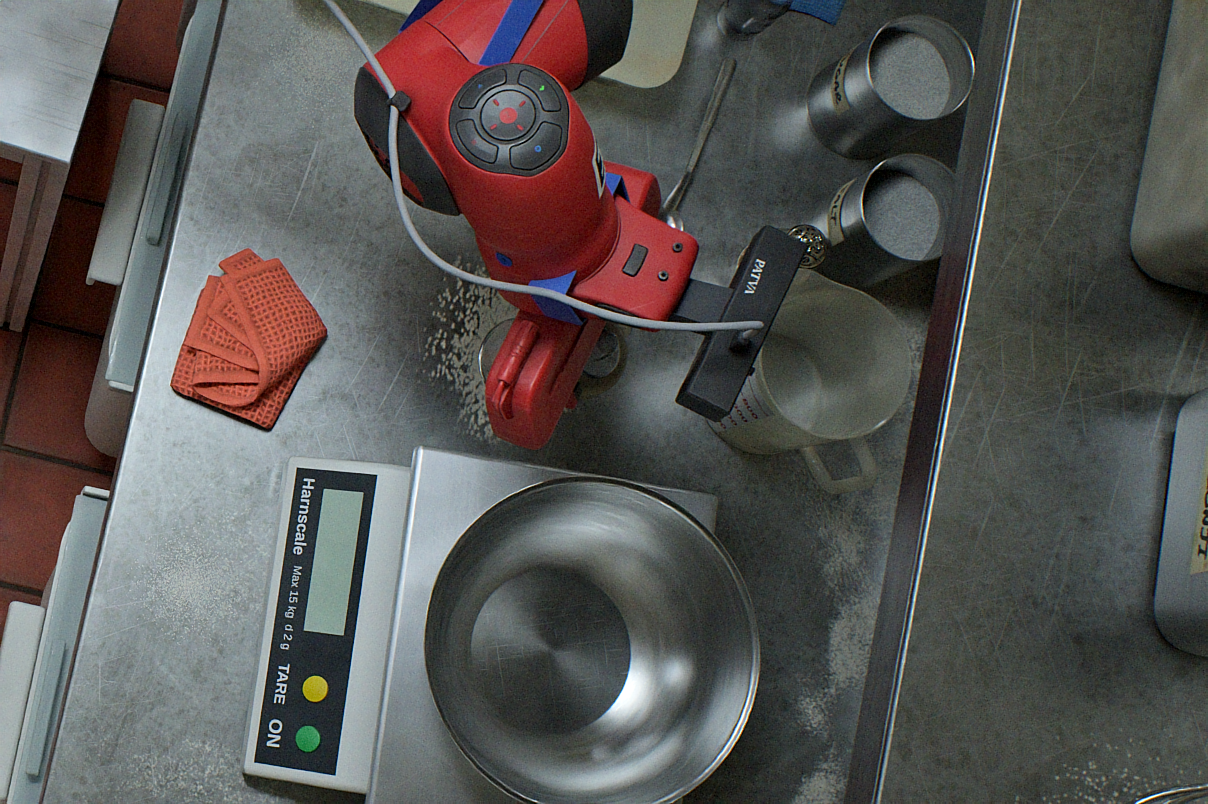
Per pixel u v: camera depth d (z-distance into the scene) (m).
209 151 1.733
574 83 1.333
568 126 1.235
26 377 2.615
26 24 1.823
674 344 1.731
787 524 1.717
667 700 1.570
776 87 1.763
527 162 1.234
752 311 1.330
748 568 1.711
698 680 1.559
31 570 2.586
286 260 1.725
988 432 1.115
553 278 1.328
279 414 1.709
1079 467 1.115
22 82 1.817
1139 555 1.110
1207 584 1.047
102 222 2.019
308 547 1.647
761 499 1.719
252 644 1.685
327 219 1.731
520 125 1.238
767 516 1.717
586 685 1.591
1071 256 1.129
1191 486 1.083
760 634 1.705
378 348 1.719
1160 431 1.119
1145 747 1.098
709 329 1.280
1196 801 1.096
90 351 2.623
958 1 1.780
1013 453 1.114
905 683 1.096
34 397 2.613
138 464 1.698
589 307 1.304
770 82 1.763
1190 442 1.093
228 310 1.683
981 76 1.169
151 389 1.706
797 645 1.705
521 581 1.599
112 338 1.960
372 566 1.622
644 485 1.616
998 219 1.130
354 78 1.747
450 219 1.736
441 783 1.580
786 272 1.335
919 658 1.098
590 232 1.309
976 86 1.172
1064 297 1.126
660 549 1.566
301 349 1.679
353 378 1.715
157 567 1.689
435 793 1.579
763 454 1.723
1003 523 1.109
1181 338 1.126
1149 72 1.144
